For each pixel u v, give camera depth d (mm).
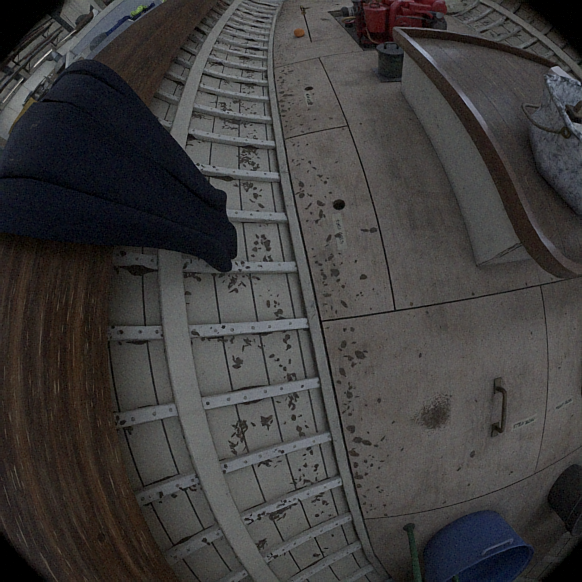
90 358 174
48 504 63
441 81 288
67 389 137
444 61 301
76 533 67
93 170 159
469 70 282
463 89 286
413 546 313
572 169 150
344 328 518
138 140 223
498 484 343
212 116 593
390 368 481
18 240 106
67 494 86
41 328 126
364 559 412
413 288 488
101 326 198
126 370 324
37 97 2188
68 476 98
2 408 67
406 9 395
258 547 335
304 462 479
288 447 458
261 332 518
